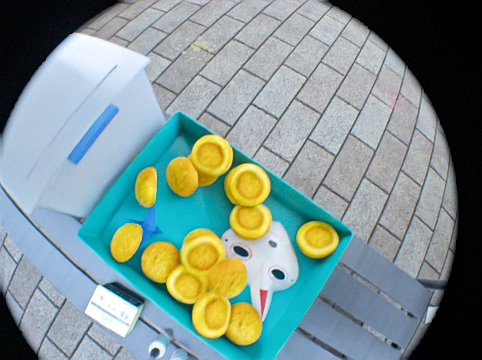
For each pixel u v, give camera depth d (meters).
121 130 0.332
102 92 0.273
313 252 0.363
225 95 0.602
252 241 0.374
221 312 0.346
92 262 0.401
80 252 0.404
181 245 0.406
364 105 0.607
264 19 0.663
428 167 0.577
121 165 0.386
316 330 0.383
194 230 0.397
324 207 0.548
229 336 0.354
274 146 0.575
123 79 0.277
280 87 0.609
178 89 0.604
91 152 0.300
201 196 0.423
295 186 0.557
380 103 0.608
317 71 0.624
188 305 0.387
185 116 0.383
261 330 0.363
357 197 0.553
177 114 0.386
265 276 0.362
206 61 0.624
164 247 0.378
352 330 0.383
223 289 0.321
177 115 0.389
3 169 0.254
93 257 0.403
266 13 0.670
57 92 0.269
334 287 0.397
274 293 0.392
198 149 0.364
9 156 0.252
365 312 0.389
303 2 0.692
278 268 0.366
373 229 0.542
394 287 0.397
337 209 0.547
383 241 0.533
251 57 0.631
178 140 0.443
